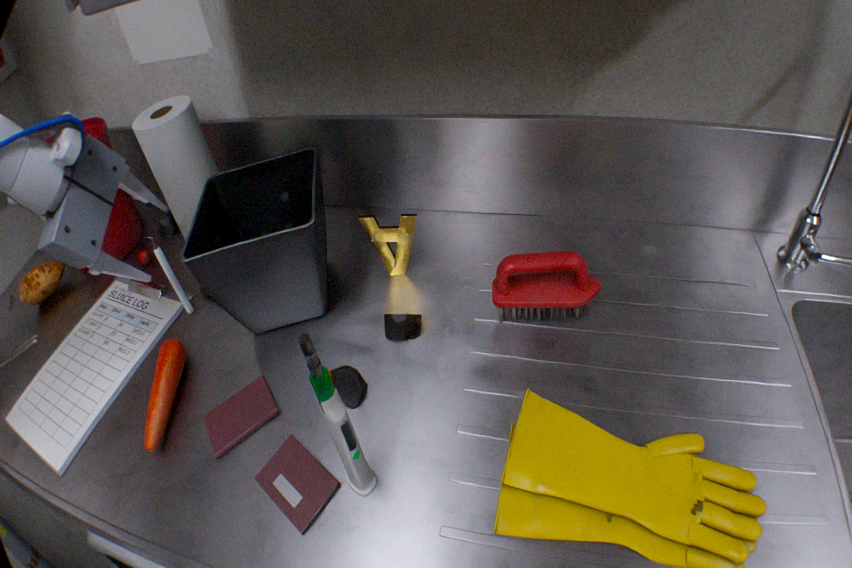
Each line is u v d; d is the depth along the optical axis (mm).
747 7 536
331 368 624
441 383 590
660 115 655
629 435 516
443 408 565
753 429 498
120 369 654
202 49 742
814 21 518
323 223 693
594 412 540
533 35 628
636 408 534
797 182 646
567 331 624
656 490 452
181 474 537
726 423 508
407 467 520
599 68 635
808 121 600
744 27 552
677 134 653
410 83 712
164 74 789
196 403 606
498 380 584
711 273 665
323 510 495
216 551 472
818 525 415
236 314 627
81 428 587
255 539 479
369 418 567
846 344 639
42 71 832
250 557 466
